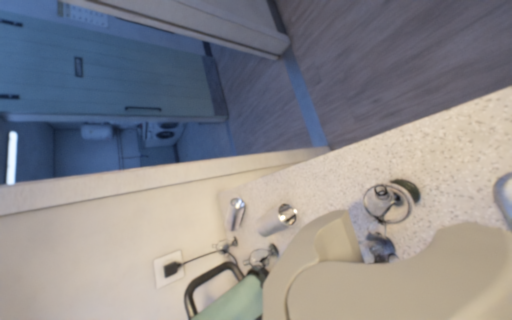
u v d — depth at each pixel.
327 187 0.306
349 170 0.272
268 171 0.915
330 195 0.303
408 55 0.876
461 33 0.734
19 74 1.489
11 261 0.423
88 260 0.487
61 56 1.686
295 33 1.427
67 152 4.190
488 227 0.093
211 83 2.512
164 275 0.537
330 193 0.303
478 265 0.069
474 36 0.708
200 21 1.099
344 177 0.280
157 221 0.598
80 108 1.630
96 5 0.885
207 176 0.728
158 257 0.568
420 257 0.079
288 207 0.381
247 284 0.450
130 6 0.930
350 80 1.111
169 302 0.546
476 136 0.170
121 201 0.566
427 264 0.075
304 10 1.340
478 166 0.170
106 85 1.805
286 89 1.560
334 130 1.227
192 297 0.424
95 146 4.502
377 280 0.075
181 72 2.317
